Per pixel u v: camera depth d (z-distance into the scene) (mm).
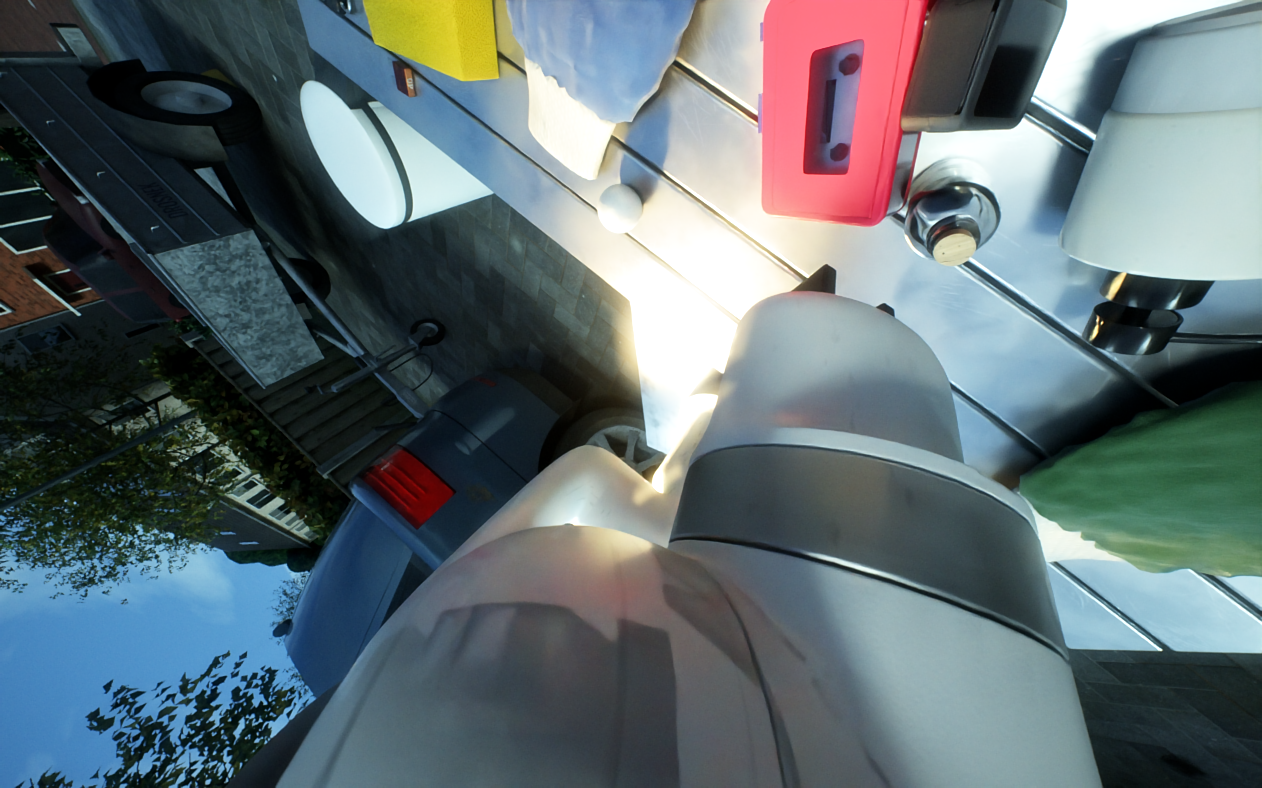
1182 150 141
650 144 324
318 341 3998
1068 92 191
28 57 1964
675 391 616
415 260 2234
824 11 191
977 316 265
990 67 154
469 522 1263
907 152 202
